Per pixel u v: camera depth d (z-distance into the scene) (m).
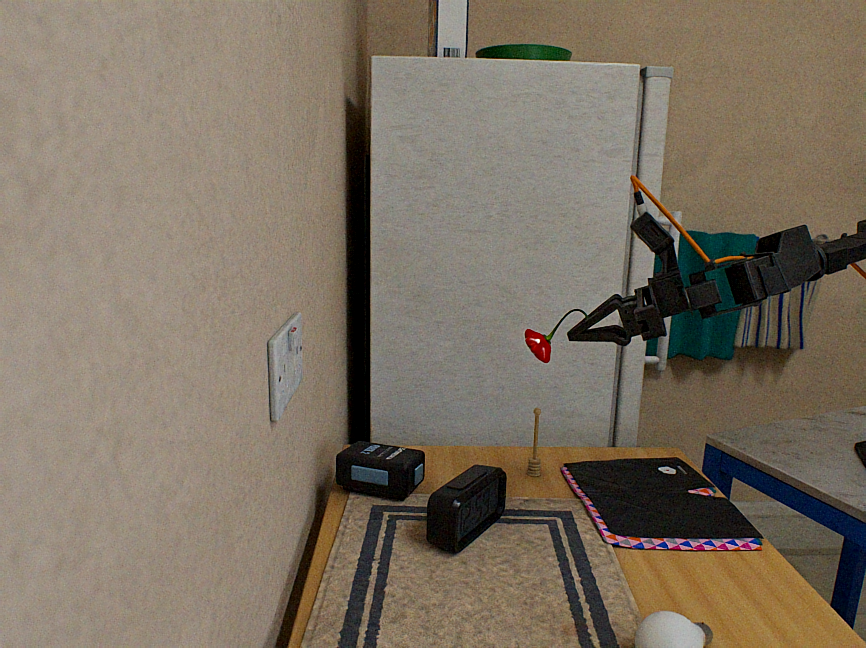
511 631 0.649
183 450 0.407
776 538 2.144
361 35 1.602
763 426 1.148
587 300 1.306
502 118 1.224
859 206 1.924
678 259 1.847
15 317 0.232
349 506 0.892
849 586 1.330
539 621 0.665
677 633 0.570
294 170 0.763
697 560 0.785
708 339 1.936
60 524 0.263
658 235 0.727
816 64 1.829
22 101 0.233
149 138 0.347
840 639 0.647
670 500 0.922
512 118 1.224
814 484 0.925
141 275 0.340
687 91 1.838
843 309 1.995
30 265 0.240
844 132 1.874
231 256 0.508
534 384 1.343
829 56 1.825
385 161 1.236
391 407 1.346
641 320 0.747
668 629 0.574
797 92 1.846
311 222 0.894
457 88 1.209
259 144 0.591
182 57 0.392
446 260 1.281
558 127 1.230
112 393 0.309
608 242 1.281
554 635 0.644
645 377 2.027
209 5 0.440
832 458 1.015
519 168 1.245
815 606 0.699
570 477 0.994
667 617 0.586
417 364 1.327
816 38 1.813
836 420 1.183
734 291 0.728
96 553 0.294
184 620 0.411
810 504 0.926
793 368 2.034
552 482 0.985
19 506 0.235
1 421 0.224
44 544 0.251
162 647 0.374
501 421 1.360
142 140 0.338
